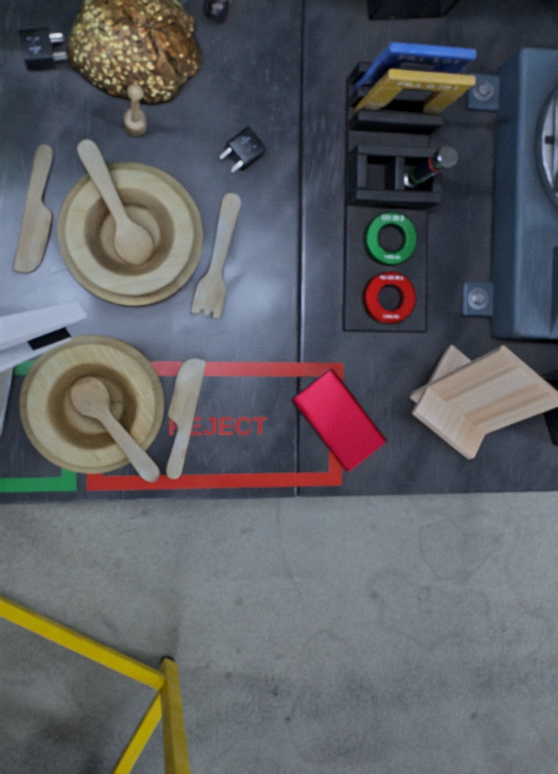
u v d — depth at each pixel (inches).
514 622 72.41
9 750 64.81
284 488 31.32
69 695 65.43
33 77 28.66
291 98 30.42
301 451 31.36
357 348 31.51
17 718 64.77
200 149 29.91
